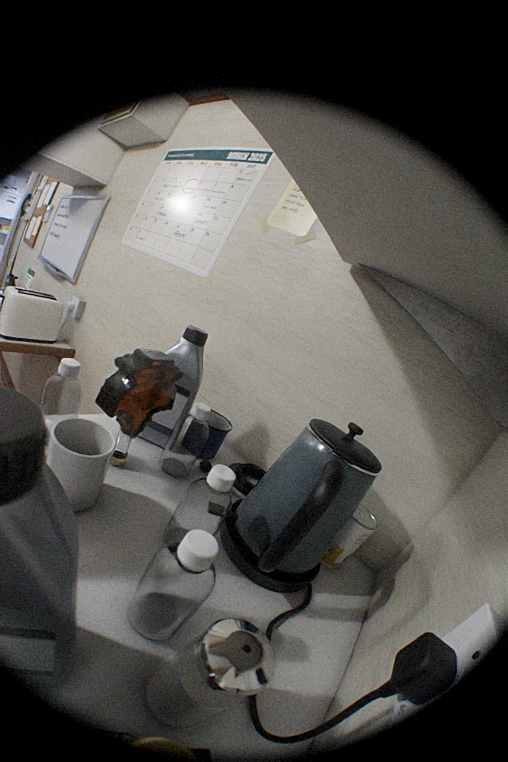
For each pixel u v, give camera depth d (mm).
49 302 987
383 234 313
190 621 276
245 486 545
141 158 897
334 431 364
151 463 492
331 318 549
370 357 512
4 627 95
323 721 215
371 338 508
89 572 268
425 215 219
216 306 710
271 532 362
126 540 330
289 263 591
